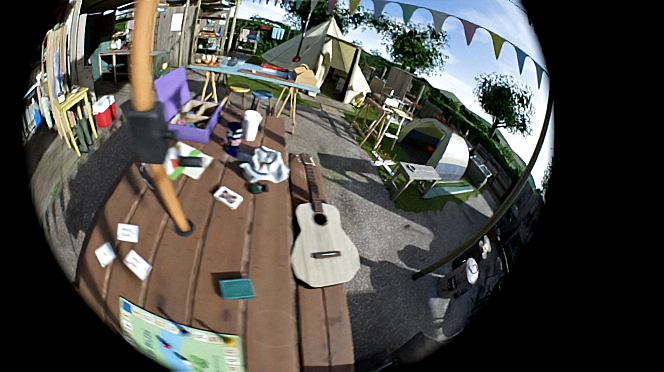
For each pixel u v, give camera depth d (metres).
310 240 0.701
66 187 0.454
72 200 0.449
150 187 0.474
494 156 3.367
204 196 0.549
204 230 0.445
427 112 5.278
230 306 0.255
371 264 1.021
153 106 0.210
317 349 0.236
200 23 5.652
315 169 1.306
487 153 3.796
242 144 0.869
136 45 0.139
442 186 2.261
